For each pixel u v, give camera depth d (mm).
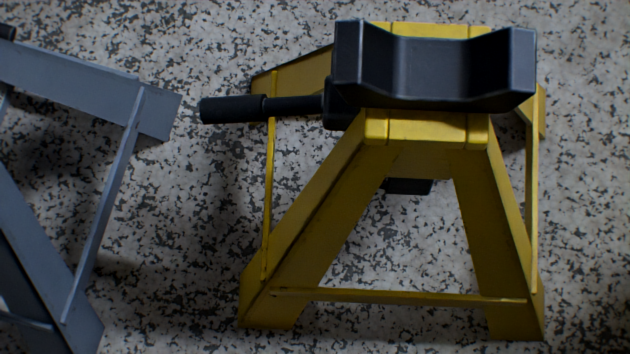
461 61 685
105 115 860
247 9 984
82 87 822
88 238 875
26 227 795
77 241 944
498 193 747
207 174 956
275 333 930
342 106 730
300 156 959
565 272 942
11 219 776
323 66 795
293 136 963
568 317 934
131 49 977
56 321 858
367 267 941
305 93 827
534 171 888
